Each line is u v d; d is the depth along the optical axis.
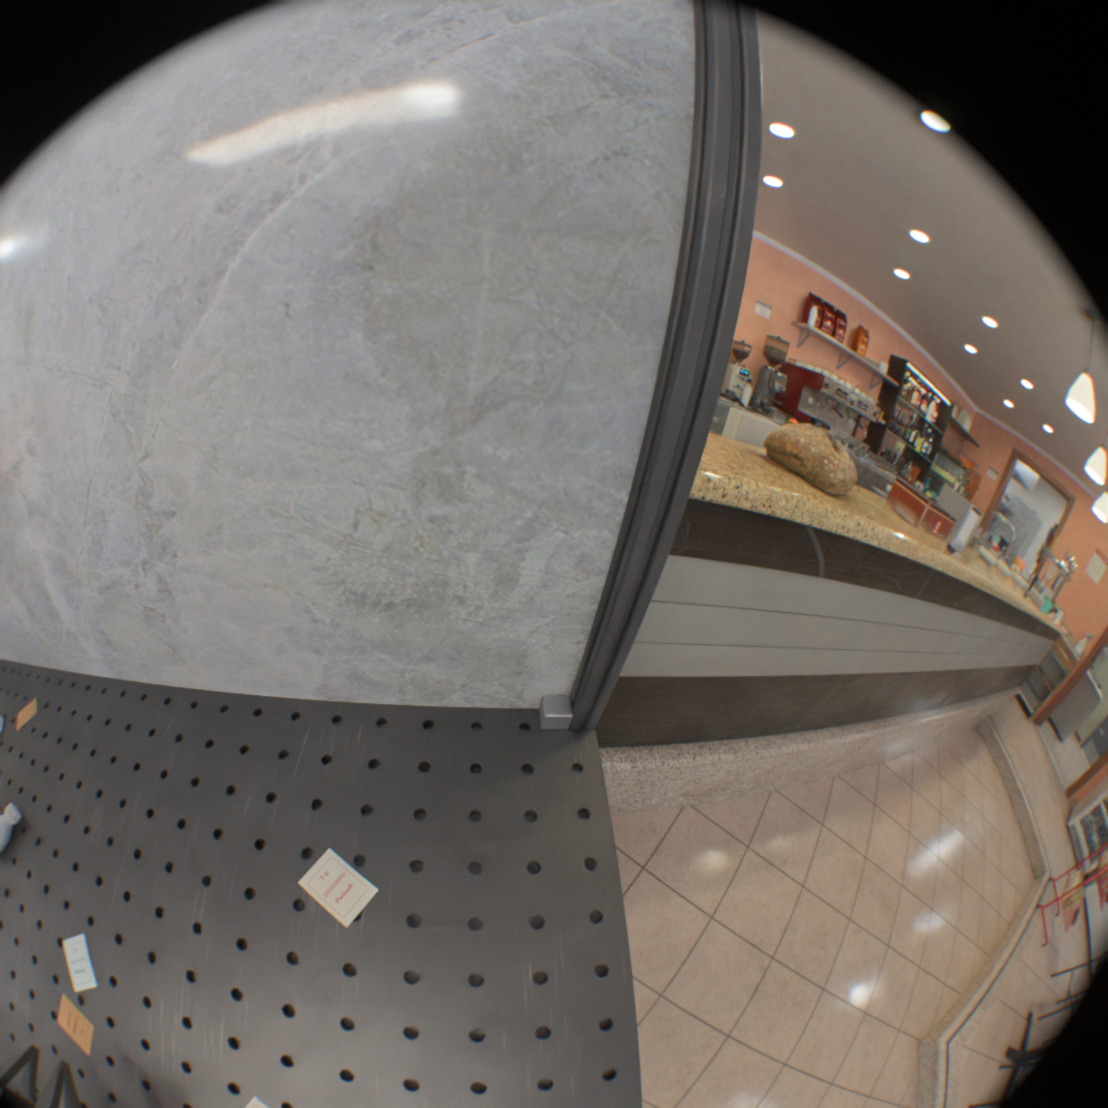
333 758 0.360
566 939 0.256
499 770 0.369
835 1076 0.352
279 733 0.371
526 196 0.110
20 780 0.223
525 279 0.148
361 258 0.131
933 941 0.581
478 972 0.233
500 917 0.268
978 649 0.704
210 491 0.223
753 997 0.685
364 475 0.231
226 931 0.217
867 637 0.624
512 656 0.363
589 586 0.306
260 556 0.269
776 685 0.750
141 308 0.111
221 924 0.220
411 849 0.305
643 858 1.064
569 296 0.155
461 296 0.155
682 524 0.444
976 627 0.616
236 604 0.303
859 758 1.151
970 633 0.635
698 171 0.080
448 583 0.300
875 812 1.103
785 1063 0.473
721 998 0.705
